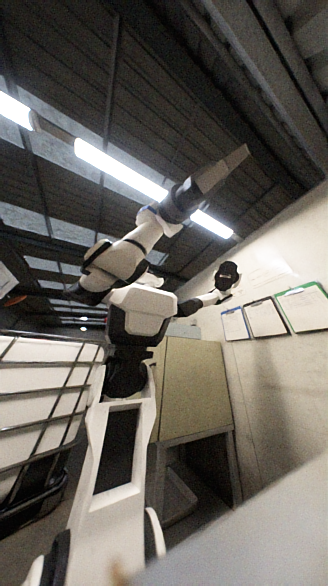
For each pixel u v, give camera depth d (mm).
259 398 799
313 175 2279
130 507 236
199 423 759
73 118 2586
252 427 777
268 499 78
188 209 325
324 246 804
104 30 1906
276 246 1072
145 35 1755
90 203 4022
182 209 341
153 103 2484
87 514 215
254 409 800
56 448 884
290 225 1037
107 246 296
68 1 1749
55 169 3260
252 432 768
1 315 9293
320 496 80
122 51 2054
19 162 3123
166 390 770
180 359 910
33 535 679
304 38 809
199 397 835
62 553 198
